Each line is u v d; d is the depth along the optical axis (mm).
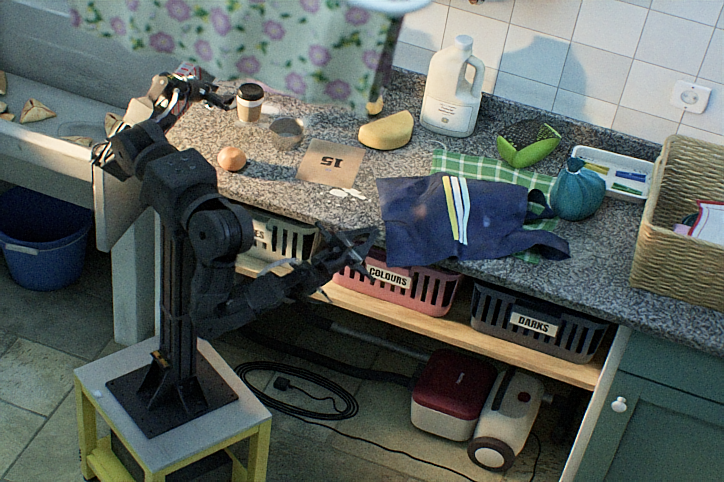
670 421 3183
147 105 3003
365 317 4110
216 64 1905
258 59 1892
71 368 3860
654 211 3230
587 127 3353
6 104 3763
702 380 3042
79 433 3442
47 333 3949
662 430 3214
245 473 3485
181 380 3170
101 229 3388
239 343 3987
